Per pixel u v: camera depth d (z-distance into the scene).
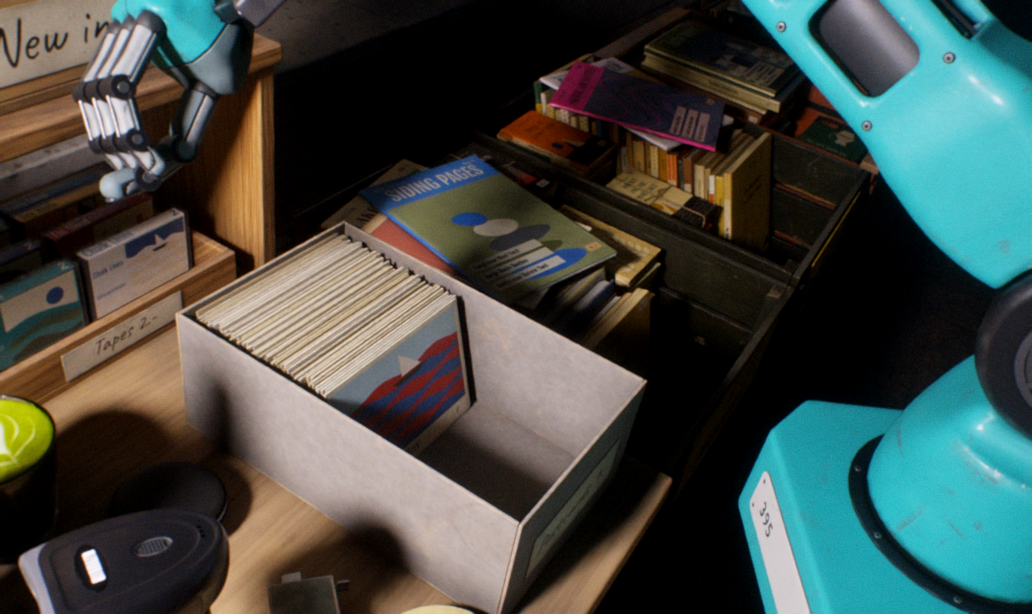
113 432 0.718
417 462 0.599
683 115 1.516
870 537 0.581
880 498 0.587
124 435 0.718
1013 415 0.500
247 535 0.667
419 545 0.643
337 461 0.648
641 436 1.230
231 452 0.722
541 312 1.071
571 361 0.736
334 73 1.731
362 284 0.745
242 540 0.663
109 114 0.515
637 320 1.132
